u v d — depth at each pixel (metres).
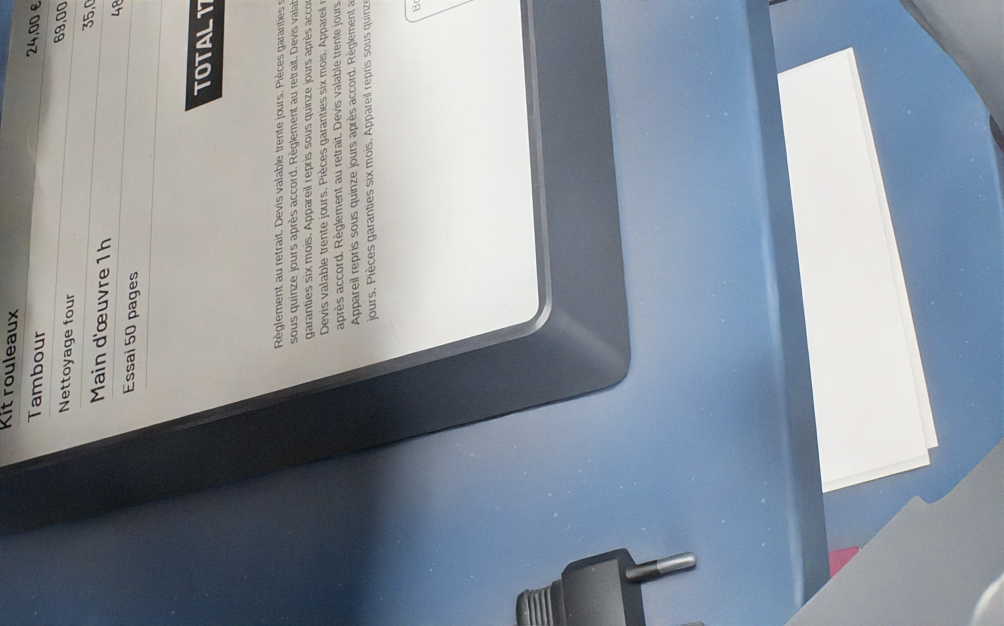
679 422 0.490
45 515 0.585
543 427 0.512
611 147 0.526
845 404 0.807
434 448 0.529
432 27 0.576
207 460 0.541
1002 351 0.781
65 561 0.591
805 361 0.498
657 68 0.534
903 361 0.799
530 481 0.508
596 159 0.514
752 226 0.499
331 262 0.564
